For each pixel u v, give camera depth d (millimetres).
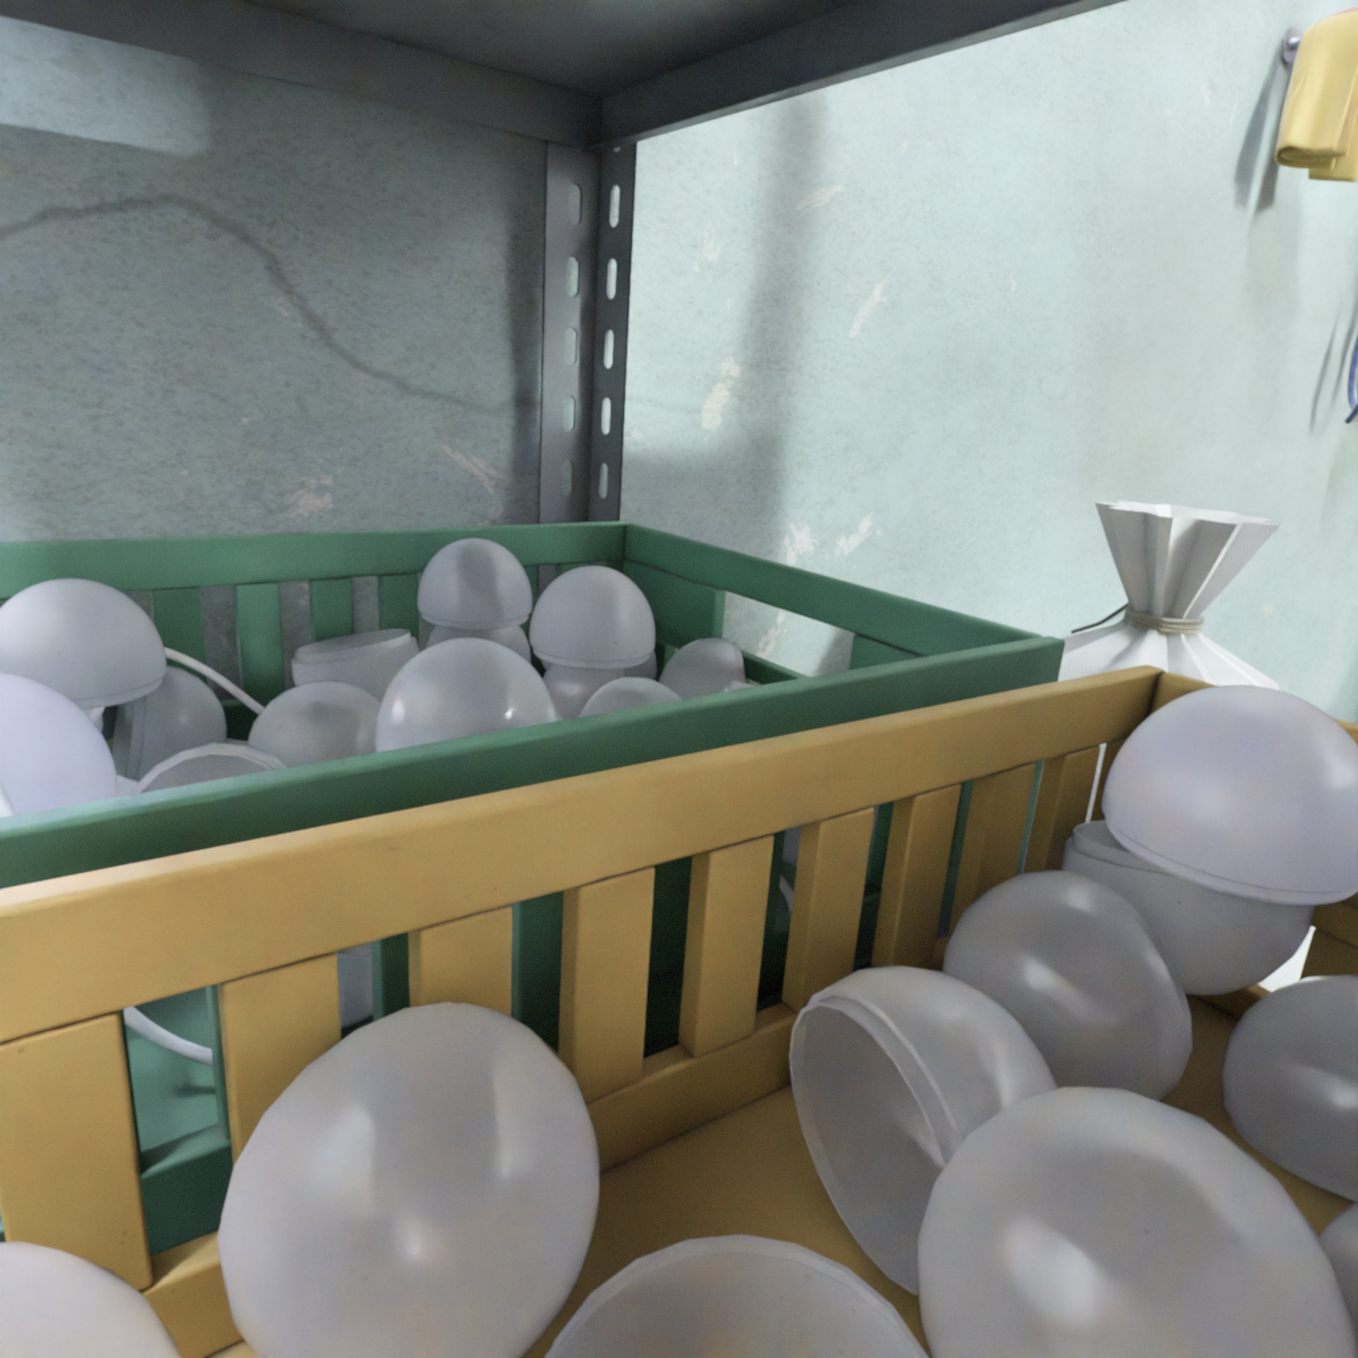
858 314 746
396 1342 143
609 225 567
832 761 239
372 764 203
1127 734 321
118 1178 164
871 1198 229
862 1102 241
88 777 239
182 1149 204
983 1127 172
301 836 170
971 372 841
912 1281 203
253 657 465
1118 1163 148
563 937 214
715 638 477
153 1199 200
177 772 318
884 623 417
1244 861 227
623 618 407
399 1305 142
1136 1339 133
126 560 421
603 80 521
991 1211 152
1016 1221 148
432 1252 144
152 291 474
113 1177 163
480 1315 147
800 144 672
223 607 534
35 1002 149
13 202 434
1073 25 796
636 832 209
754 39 445
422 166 531
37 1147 155
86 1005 153
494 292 574
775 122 655
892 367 783
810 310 717
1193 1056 292
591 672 433
